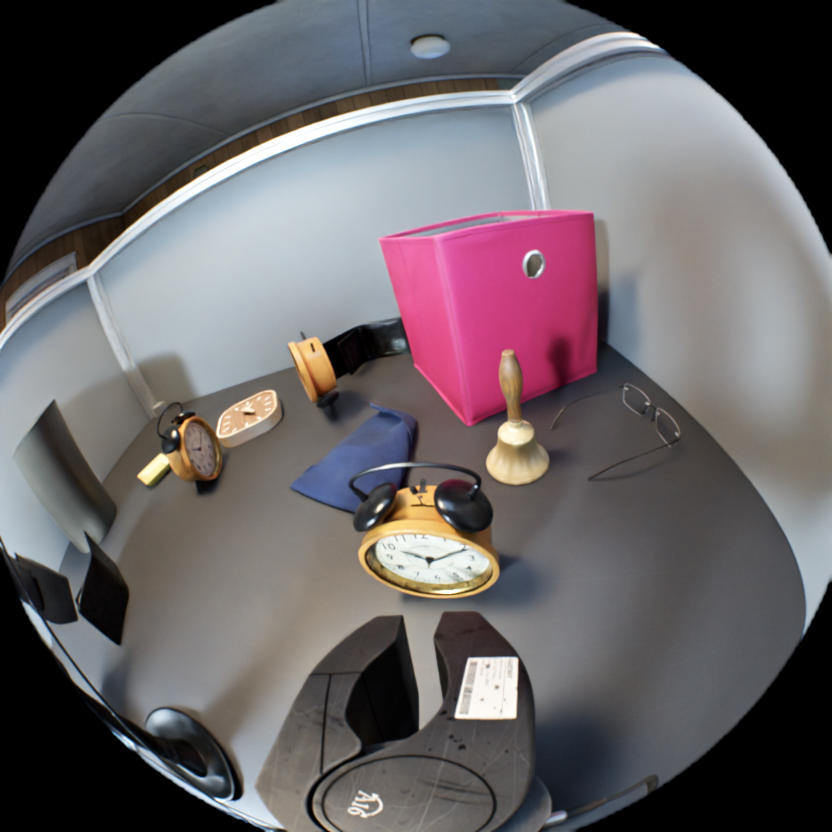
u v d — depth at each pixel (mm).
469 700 69
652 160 287
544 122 506
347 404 652
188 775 89
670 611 214
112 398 749
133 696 183
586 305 466
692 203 259
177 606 324
